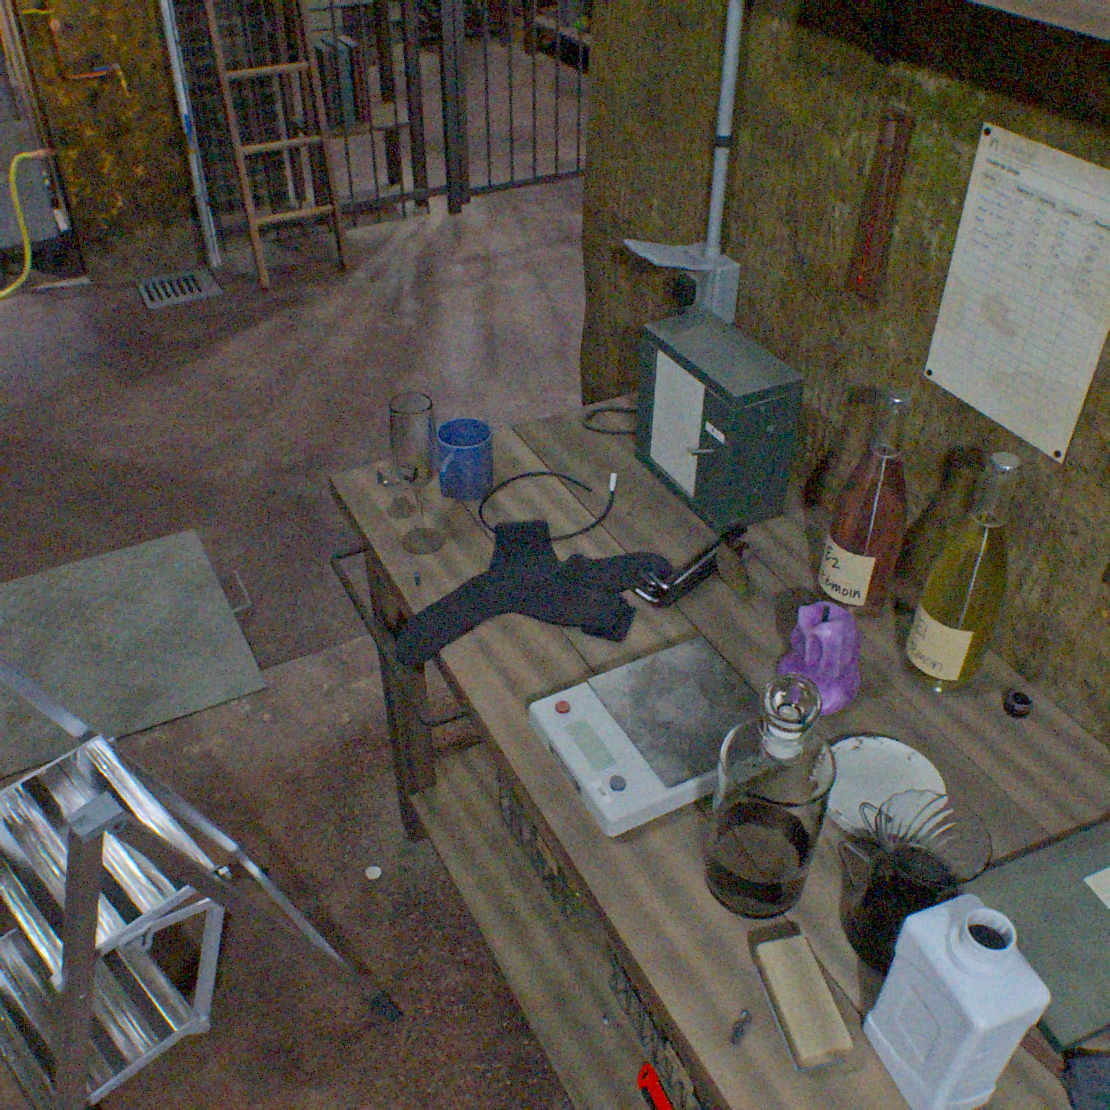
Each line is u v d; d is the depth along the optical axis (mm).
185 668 2372
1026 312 1095
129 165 3909
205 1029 1482
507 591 1344
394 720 1806
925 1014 804
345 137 4280
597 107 1746
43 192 4047
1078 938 957
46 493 3030
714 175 1459
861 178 1255
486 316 3913
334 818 2054
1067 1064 882
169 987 1493
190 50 3823
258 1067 1670
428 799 1918
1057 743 1164
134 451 3201
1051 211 1031
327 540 2867
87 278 4170
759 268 1484
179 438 3258
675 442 1480
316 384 3518
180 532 2885
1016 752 1154
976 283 1143
